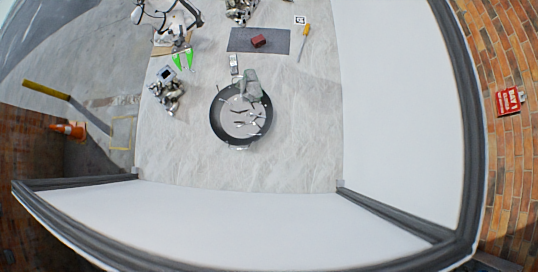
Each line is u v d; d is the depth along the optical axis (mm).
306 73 1071
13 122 774
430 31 323
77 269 1466
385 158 590
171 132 1032
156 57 1090
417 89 416
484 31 597
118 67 1891
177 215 507
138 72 1876
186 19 801
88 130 1797
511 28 352
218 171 1009
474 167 200
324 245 369
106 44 1945
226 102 1049
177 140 1027
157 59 1088
